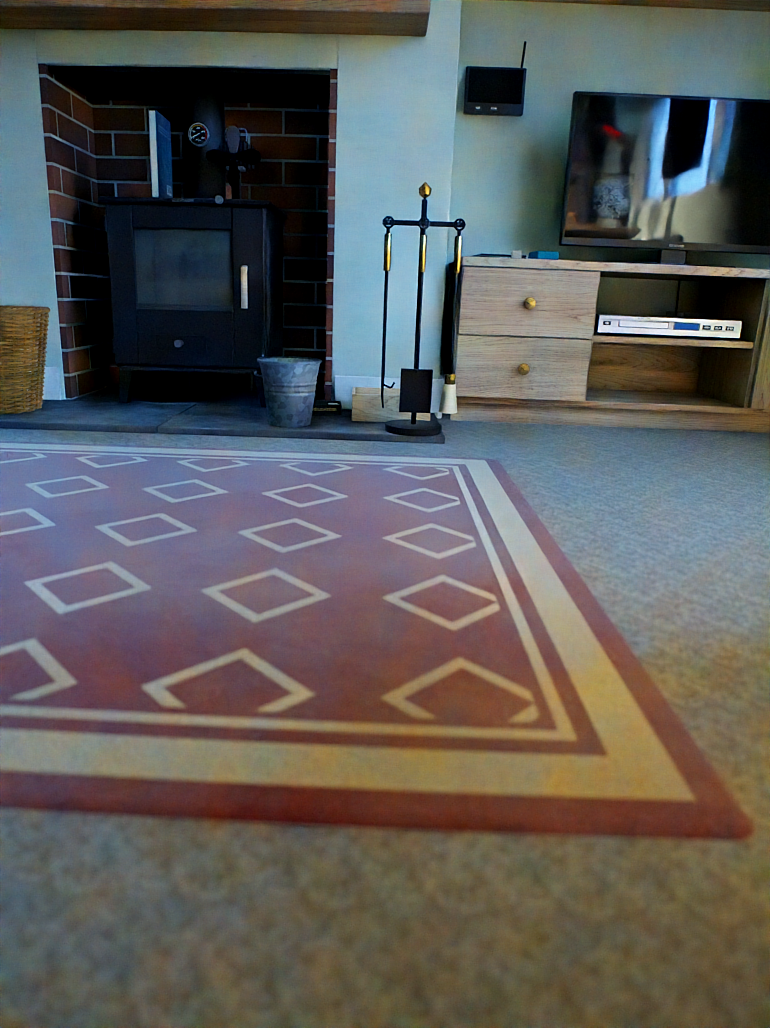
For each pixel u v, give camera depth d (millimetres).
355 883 435
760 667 715
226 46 1875
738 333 2053
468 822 483
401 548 1009
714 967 383
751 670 708
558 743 572
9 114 1937
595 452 1743
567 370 2030
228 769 527
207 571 903
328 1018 350
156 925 400
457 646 729
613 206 2087
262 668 673
